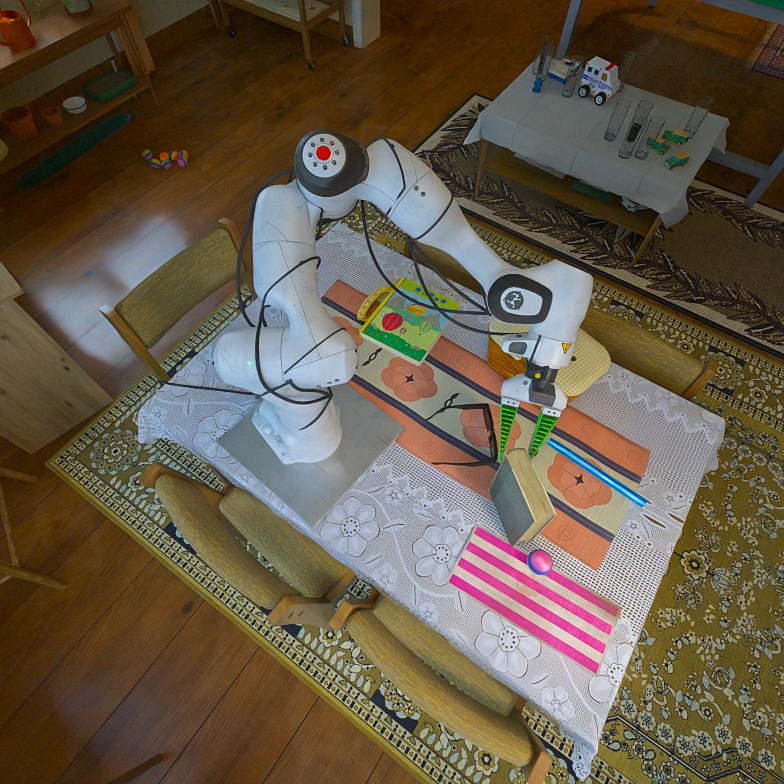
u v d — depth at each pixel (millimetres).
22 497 1886
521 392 947
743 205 2707
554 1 3843
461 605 1021
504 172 2574
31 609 1695
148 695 1576
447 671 1226
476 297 1421
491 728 911
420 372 1293
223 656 1631
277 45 3490
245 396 1255
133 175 2798
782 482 1939
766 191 2785
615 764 1497
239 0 3226
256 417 1204
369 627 991
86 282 2410
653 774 1486
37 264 2463
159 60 3379
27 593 1720
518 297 863
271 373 857
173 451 1977
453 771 1484
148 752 1504
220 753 1505
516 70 3365
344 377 878
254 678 1601
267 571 1139
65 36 2452
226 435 1190
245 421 1208
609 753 1510
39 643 1645
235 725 1539
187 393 1258
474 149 2935
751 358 2224
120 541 1809
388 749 1509
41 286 2394
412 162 850
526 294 858
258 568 1106
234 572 1036
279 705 1566
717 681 1606
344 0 3310
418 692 935
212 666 1617
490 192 2750
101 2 2622
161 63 3361
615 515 1113
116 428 2024
